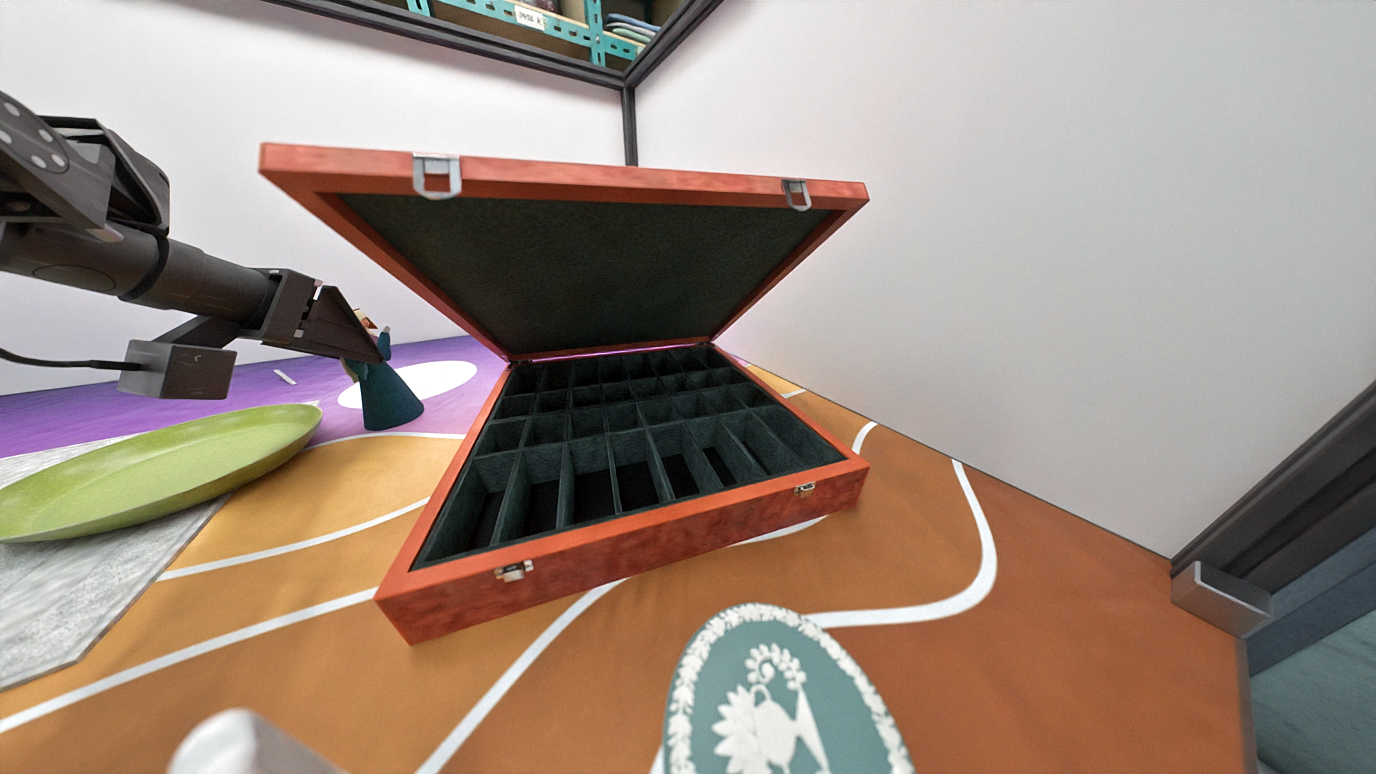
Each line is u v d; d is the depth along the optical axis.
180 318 0.564
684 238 0.258
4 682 0.174
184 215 0.527
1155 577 0.232
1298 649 0.600
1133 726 0.161
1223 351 0.209
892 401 0.405
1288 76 0.175
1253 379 0.202
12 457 0.353
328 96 0.559
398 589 0.176
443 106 0.639
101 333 0.527
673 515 0.223
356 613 0.210
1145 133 0.215
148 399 0.488
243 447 0.361
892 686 0.176
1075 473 0.279
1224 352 0.208
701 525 0.233
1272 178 0.184
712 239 0.266
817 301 0.468
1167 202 0.214
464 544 0.244
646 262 0.284
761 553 0.250
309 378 0.562
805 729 0.127
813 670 0.146
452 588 0.184
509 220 0.203
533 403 0.375
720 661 0.150
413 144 0.636
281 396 0.498
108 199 0.205
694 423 0.344
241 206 0.554
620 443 0.324
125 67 0.455
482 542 0.252
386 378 0.408
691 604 0.215
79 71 0.440
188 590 0.223
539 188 0.176
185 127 0.498
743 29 0.473
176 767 0.071
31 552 0.246
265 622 0.205
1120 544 0.257
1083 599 0.218
